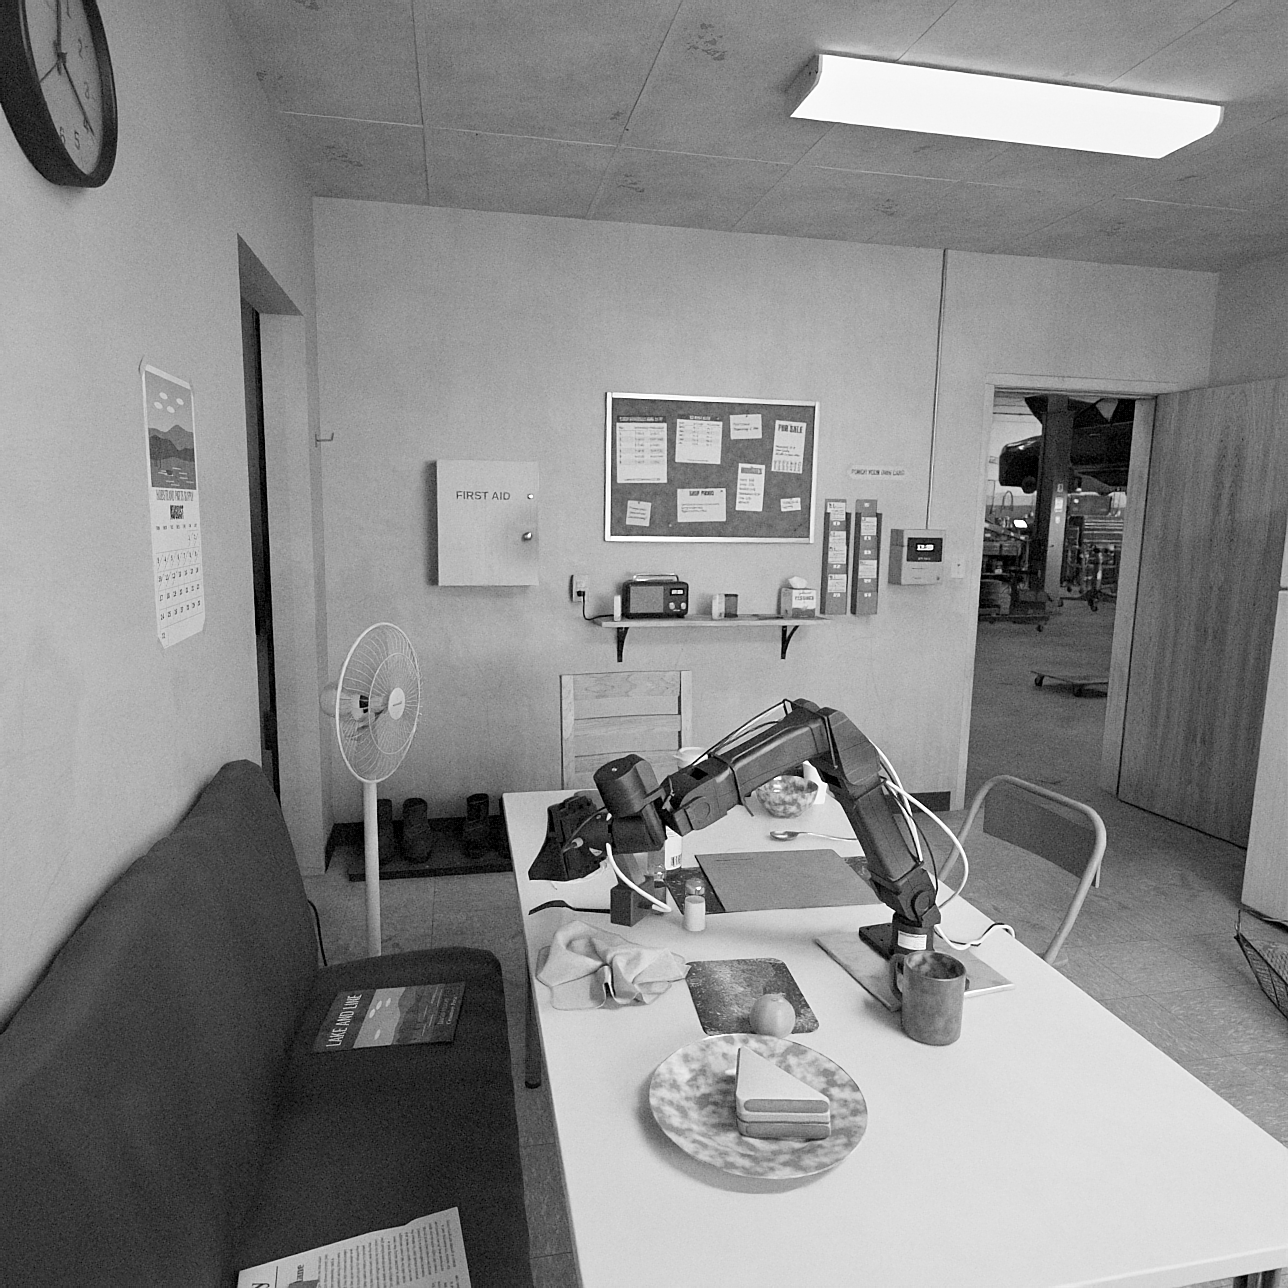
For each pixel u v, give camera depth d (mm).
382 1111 1482
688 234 3678
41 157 1108
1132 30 2129
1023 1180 932
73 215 1243
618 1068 1107
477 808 3676
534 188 3251
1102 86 2408
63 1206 841
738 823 1984
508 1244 1237
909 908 1312
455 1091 1532
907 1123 1016
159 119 1615
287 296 2862
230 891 1487
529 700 3827
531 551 3575
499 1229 1258
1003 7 2043
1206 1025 2528
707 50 2256
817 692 4097
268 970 1580
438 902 3228
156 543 1565
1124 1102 1059
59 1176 848
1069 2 2018
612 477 3744
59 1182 846
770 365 3829
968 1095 1067
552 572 3766
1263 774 3145
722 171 3057
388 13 2112
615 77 2405
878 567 4005
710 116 2633
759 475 3872
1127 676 4498
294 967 1732
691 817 1114
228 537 2066
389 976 1914
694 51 2262
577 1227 861
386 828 3576
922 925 1318
